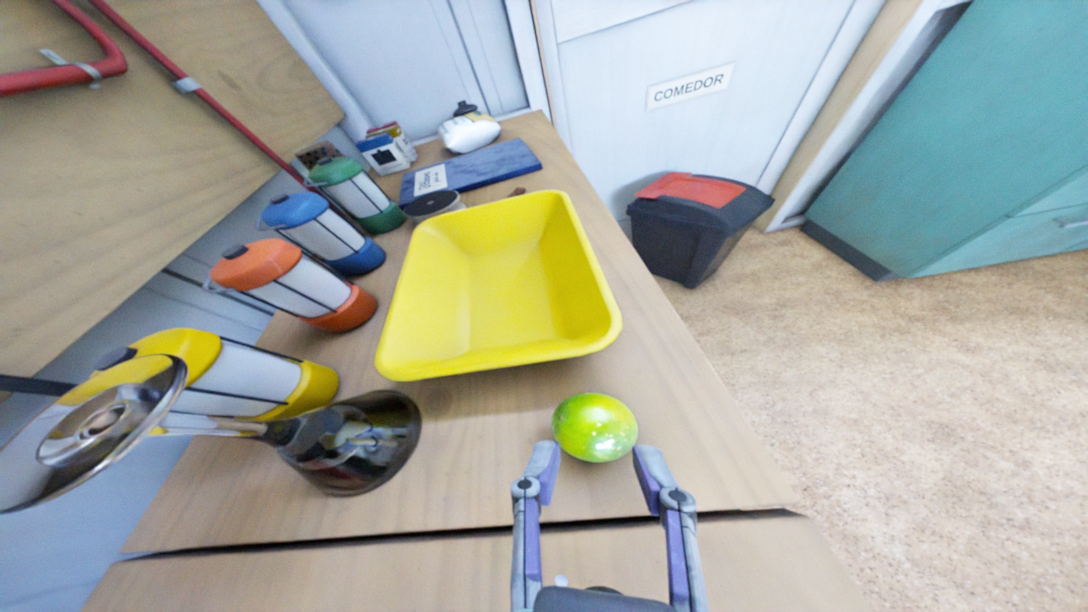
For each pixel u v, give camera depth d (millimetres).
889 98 914
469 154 615
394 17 649
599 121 942
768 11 738
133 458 286
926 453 754
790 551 144
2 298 210
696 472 174
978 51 696
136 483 283
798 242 1307
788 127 1013
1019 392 790
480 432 222
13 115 239
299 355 333
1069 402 754
